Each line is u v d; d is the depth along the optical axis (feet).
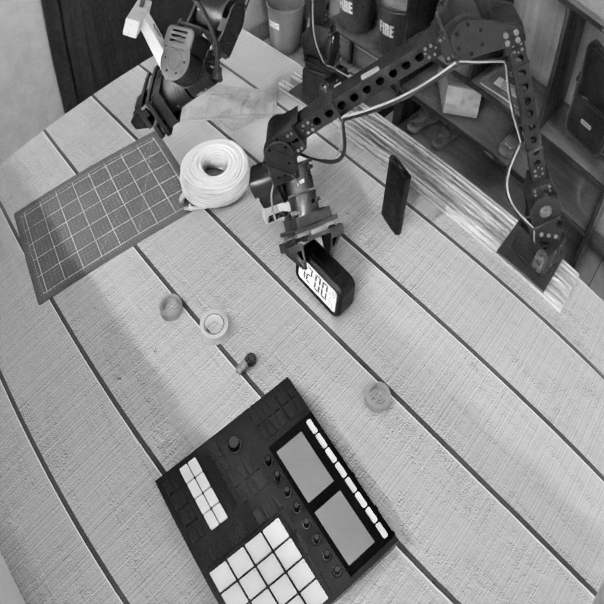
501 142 7.558
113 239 3.918
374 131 4.526
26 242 3.903
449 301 3.680
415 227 4.038
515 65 2.736
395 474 3.025
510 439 3.131
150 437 3.112
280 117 3.204
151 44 2.651
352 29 8.976
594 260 7.891
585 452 3.060
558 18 6.542
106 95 4.931
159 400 3.244
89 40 7.887
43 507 2.825
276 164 3.235
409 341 3.504
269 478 2.893
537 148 3.110
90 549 2.722
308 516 2.779
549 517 2.848
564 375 3.368
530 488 2.955
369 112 2.990
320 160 3.429
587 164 6.407
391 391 3.310
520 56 2.793
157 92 2.731
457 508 2.909
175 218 4.033
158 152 4.439
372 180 4.297
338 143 4.531
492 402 3.268
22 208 4.105
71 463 2.991
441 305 3.661
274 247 3.903
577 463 3.023
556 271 3.851
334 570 2.577
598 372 3.376
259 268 3.799
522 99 2.885
